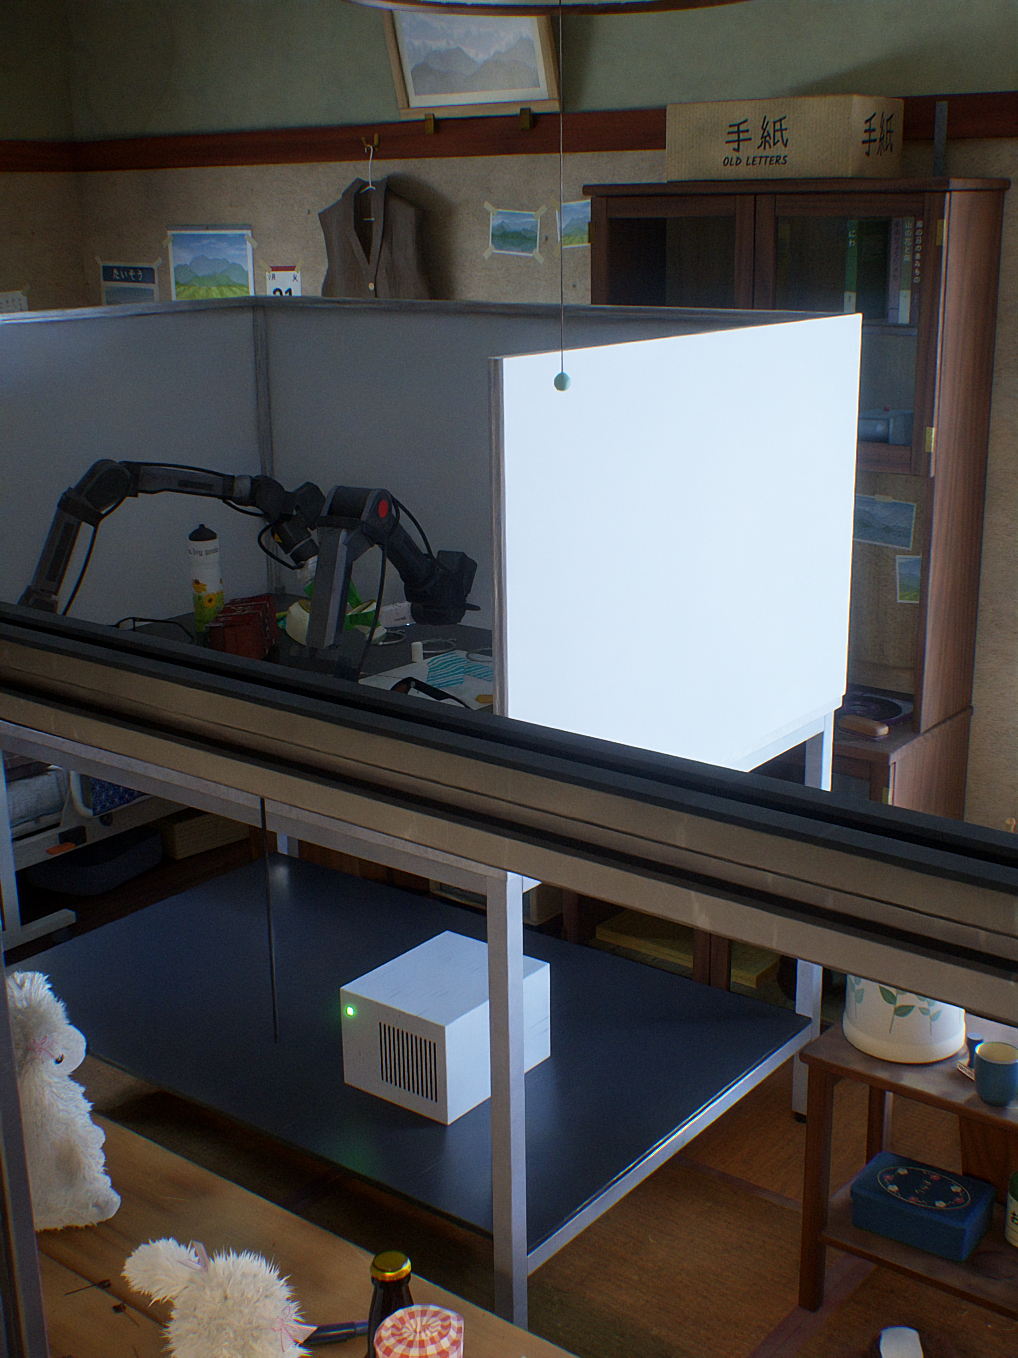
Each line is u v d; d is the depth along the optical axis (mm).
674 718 2454
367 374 3438
